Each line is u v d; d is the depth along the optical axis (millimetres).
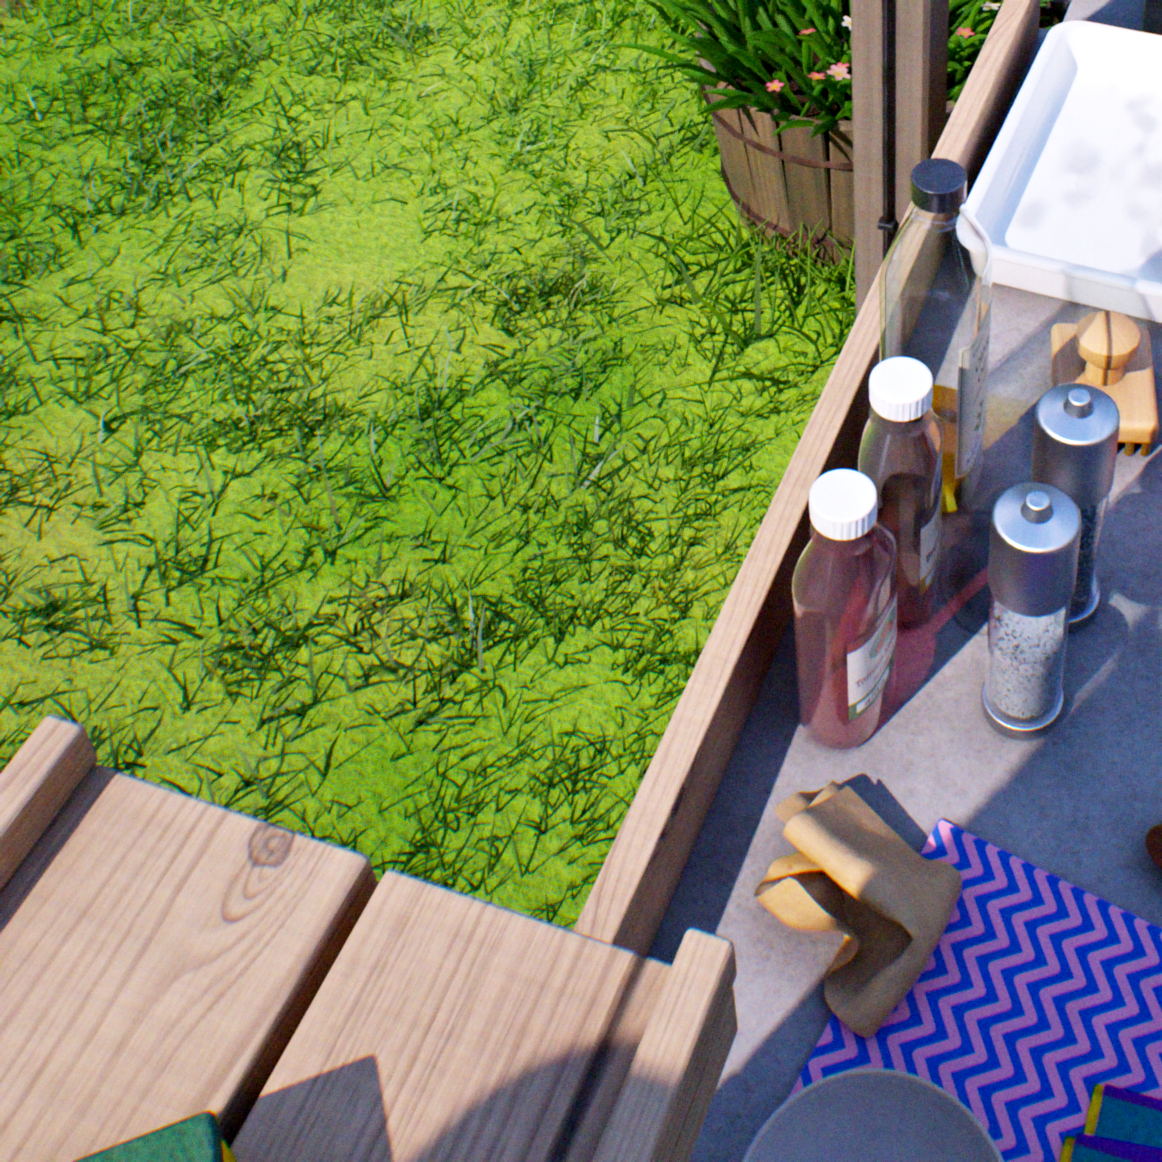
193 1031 400
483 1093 388
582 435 2835
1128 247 1367
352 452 2766
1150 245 1369
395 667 2478
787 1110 816
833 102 2919
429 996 405
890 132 1539
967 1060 887
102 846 436
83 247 3219
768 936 942
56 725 445
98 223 3245
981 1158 807
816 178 2991
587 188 3249
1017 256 1300
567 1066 392
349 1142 380
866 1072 826
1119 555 1138
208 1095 389
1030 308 1320
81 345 2975
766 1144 810
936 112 1558
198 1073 392
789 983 922
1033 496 937
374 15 3770
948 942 935
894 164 1569
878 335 1202
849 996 908
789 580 1081
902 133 1544
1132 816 994
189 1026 401
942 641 1088
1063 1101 870
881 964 920
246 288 3109
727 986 399
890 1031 899
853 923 937
